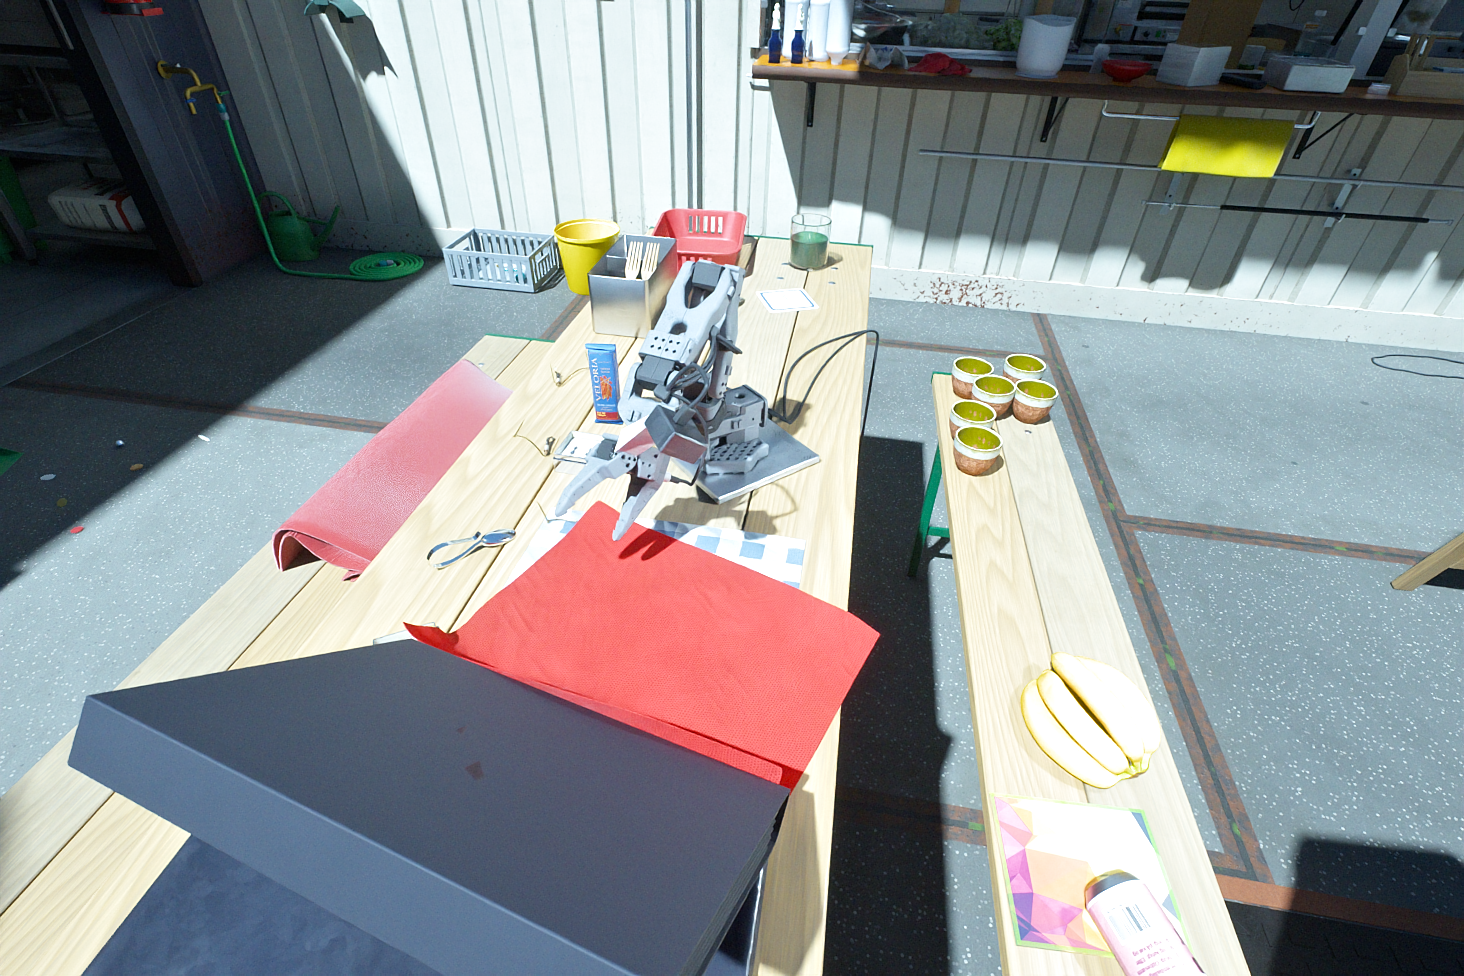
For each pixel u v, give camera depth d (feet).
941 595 5.913
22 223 10.955
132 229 10.565
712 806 1.459
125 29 9.023
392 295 10.352
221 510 6.521
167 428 7.535
